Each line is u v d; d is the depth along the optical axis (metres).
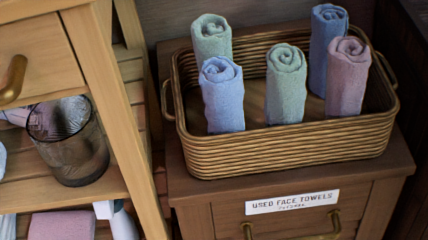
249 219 0.621
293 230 0.652
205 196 0.570
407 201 0.632
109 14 0.487
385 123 0.481
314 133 0.499
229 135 0.510
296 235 0.656
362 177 0.531
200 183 0.580
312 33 0.531
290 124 0.497
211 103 0.515
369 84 0.551
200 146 0.525
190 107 0.646
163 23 0.752
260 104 0.617
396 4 0.534
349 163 0.539
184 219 0.623
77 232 0.825
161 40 0.780
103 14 0.452
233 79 0.488
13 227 0.877
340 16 0.505
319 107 0.589
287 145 0.518
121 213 0.721
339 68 0.466
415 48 0.512
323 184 0.545
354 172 0.530
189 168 0.577
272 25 0.711
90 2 0.357
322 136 0.502
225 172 0.560
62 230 0.836
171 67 0.596
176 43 0.741
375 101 0.541
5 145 0.693
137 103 0.674
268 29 0.708
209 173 0.562
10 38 0.396
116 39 0.781
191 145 0.530
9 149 0.686
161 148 0.909
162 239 0.669
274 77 0.480
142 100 0.672
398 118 0.612
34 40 0.398
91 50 0.409
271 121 0.535
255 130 0.504
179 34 0.768
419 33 0.484
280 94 0.494
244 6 0.716
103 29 0.407
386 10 0.575
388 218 0.613
